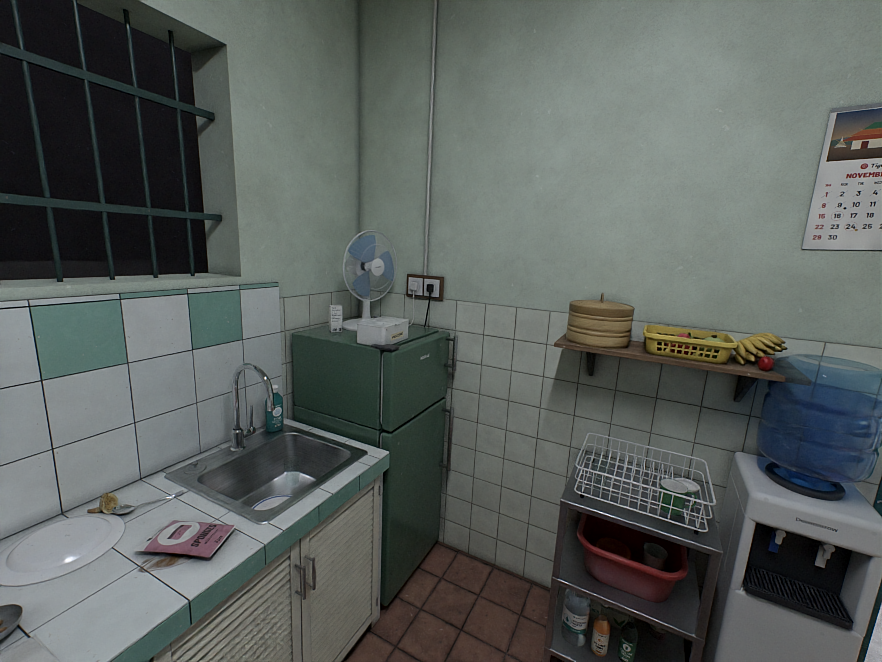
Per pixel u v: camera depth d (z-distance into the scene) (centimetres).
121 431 129.8
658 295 157.8
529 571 203.8
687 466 162.8
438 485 212.5
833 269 133.9
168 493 130.6
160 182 341.2
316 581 135.1
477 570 208.6
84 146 295.6
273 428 172.3
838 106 127.5
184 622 93.1
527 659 165.6
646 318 161.1
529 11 162.8
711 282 149.4
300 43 170.2
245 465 156.3
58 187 286.3
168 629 90.0
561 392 181.3
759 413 149.0
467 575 205.1
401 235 206.7
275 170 167.5
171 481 136.7
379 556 172.0
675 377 159.5
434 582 200.0
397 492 174.6
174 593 95.0
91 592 94.7
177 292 138.8
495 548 210.9
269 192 166.4
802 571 131.6
